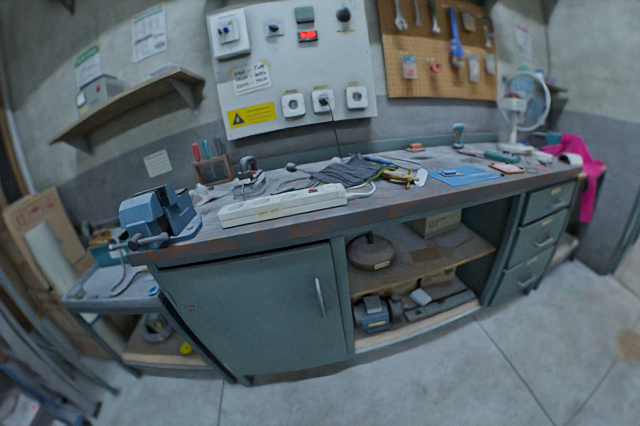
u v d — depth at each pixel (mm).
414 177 546
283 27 641
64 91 536
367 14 734
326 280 539
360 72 765
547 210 621
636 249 742
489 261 795
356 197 523
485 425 467
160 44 626
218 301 517
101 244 711
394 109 955
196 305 513
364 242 822
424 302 927
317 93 745
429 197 471
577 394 352
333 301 578
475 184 503
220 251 441
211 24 547
